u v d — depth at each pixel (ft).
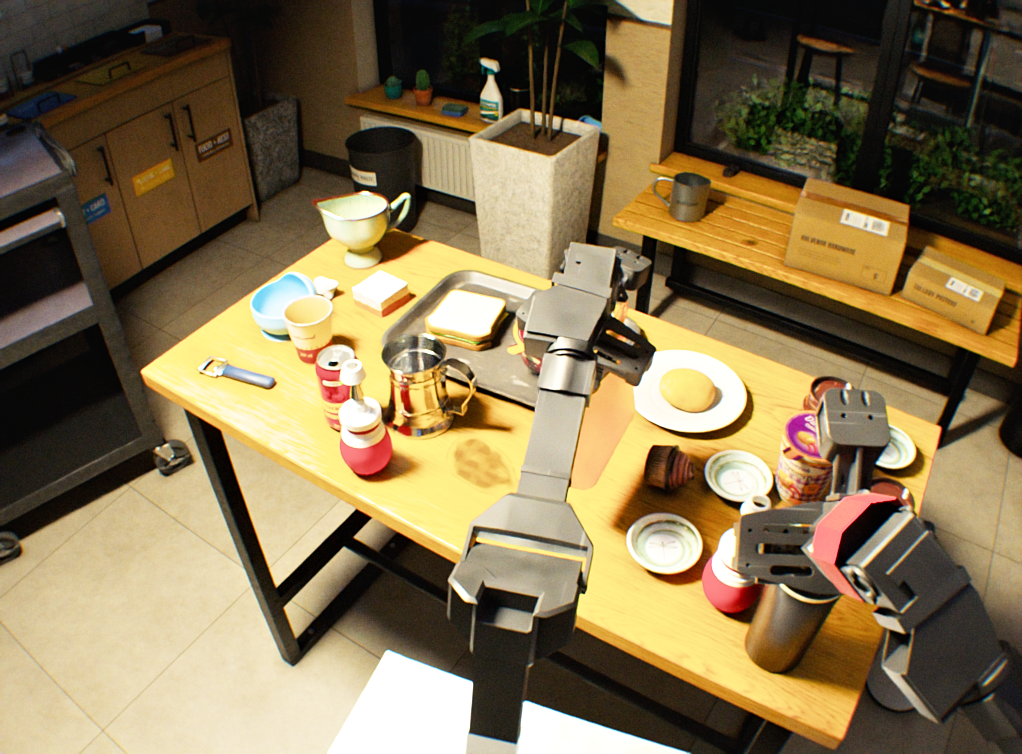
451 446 3.784
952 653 1.302
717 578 2.939
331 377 3.626
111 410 7.700
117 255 9.837
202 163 10.496
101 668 6.144
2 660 6.120
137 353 9.449
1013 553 6.829
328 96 12.079
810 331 8.775
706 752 5.608
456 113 10.779
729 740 4.852
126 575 6.909
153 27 10.232
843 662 2.835
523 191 9.159
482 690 1.937
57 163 5.742
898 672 1.336
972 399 8.564
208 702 5.963
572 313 2.314
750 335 9.519
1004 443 7.937
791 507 1.766
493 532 2.073
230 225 11.698
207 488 7.750
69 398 7.851
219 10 10.736
